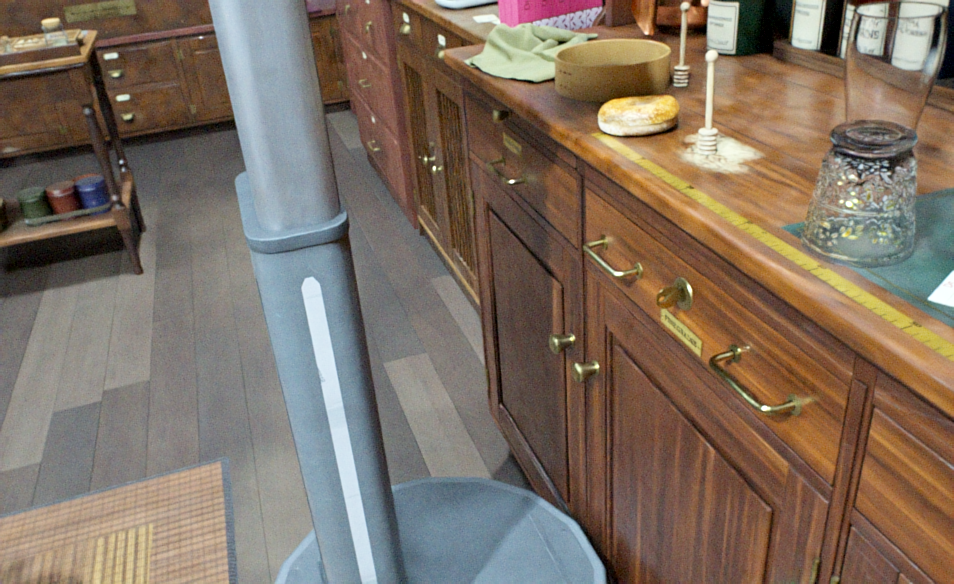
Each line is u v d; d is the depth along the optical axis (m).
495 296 1.634
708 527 0.954
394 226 3.091
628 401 1.100
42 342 2.538
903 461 0.612
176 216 3.371
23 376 2.371
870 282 0.636
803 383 0.710
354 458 0.952
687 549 1.023
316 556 1.329
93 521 1.801
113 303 2.729
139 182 3.787
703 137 0.900
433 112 2.391
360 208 3.277
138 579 1.641
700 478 0.946
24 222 2.850
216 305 2.653
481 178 1.531
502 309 1.605
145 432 2.081
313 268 0.831
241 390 2.211
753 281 0.749
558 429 1.426
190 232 3.209
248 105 0.756
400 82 2.777
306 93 0.767
